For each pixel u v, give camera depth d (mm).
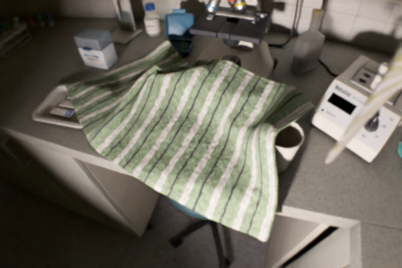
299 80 593
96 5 883
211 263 1115
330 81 589
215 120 490
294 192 396
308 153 447
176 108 508
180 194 415
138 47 731
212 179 414
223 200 397
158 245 1181
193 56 680
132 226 997
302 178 412
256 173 400
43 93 606
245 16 461
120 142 477
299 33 747
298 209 376
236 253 1142
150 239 1202
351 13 642
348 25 672
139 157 451
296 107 411
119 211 864
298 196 390
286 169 426
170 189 418
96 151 469
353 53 680
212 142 468
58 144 485
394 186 387
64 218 1278
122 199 868
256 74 529
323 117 453
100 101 545
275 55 672
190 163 438
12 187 1412
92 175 670
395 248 317
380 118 399
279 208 391
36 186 1060
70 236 1209
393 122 386
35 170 817
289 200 387
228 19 475
